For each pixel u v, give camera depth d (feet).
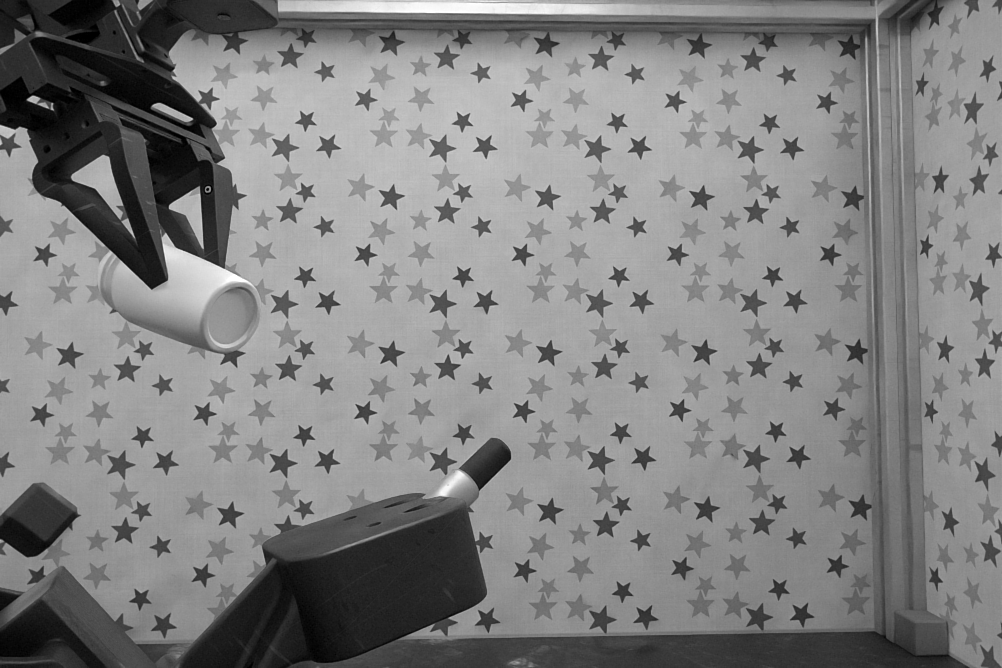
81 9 1.376
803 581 2.940
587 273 2.961
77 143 1.250
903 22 2.910
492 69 2.981
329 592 0.586
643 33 3.007
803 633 2.921
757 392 2.964
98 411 2.876
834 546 2.949
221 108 2.939
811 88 3.021
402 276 2.936
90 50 1.259
